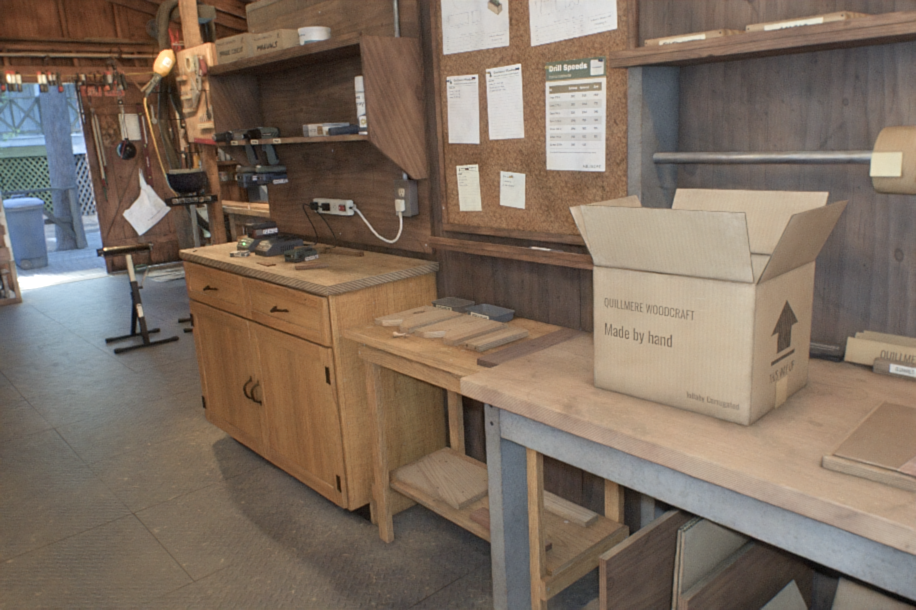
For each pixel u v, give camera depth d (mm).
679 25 1736
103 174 7677
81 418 3772
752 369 1181
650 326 1299
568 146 2044
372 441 2418
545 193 2144
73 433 3581
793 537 1061
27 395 4171
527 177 2185
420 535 2515
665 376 1298
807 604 1706
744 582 1454
